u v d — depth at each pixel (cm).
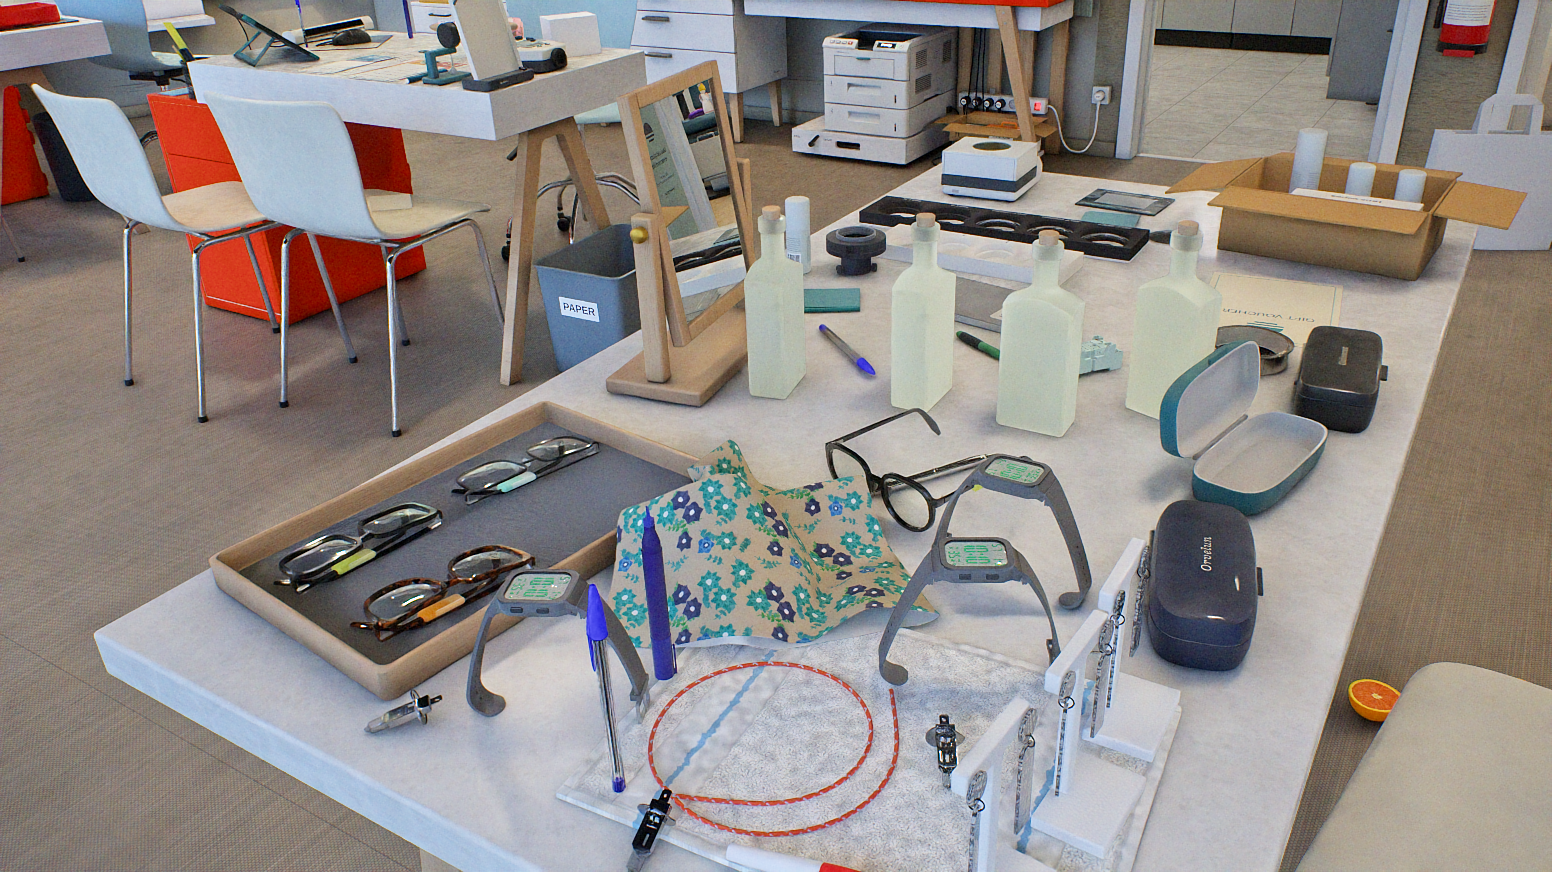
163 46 617.2
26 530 247.0
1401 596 210.0
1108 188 180.7
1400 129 420.9
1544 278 344.7
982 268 148.3
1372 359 111.9
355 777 73.5
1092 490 100.7
